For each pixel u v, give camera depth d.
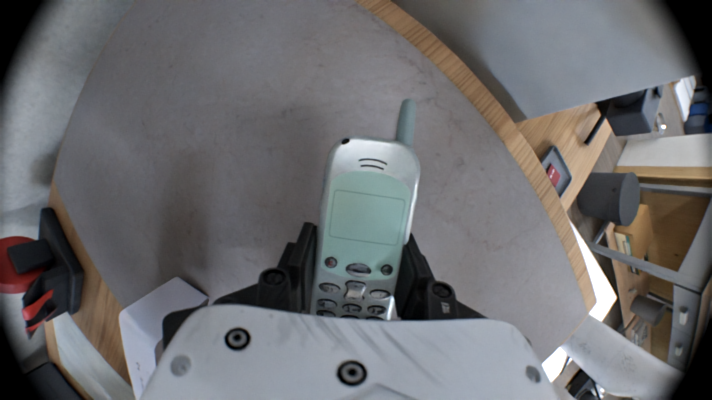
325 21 0.119
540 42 0.089
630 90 0.055
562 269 0.138
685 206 0.482
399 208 0.111
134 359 0.082
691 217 0.460
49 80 0.094
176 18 0.116
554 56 0.088
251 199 0.135
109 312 0.161
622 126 0.168
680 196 0.497
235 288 0.144
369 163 0.108
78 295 0.153
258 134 0.130
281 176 0.133
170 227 0.139
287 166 0.132
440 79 0.123
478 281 0.140
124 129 0.129
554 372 0.337
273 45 0.121
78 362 0.195
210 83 0.125
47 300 0.109
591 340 0.211
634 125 0.148
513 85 0.142
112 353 0.175
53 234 0.132
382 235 0.112
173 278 0.135
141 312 0.090
